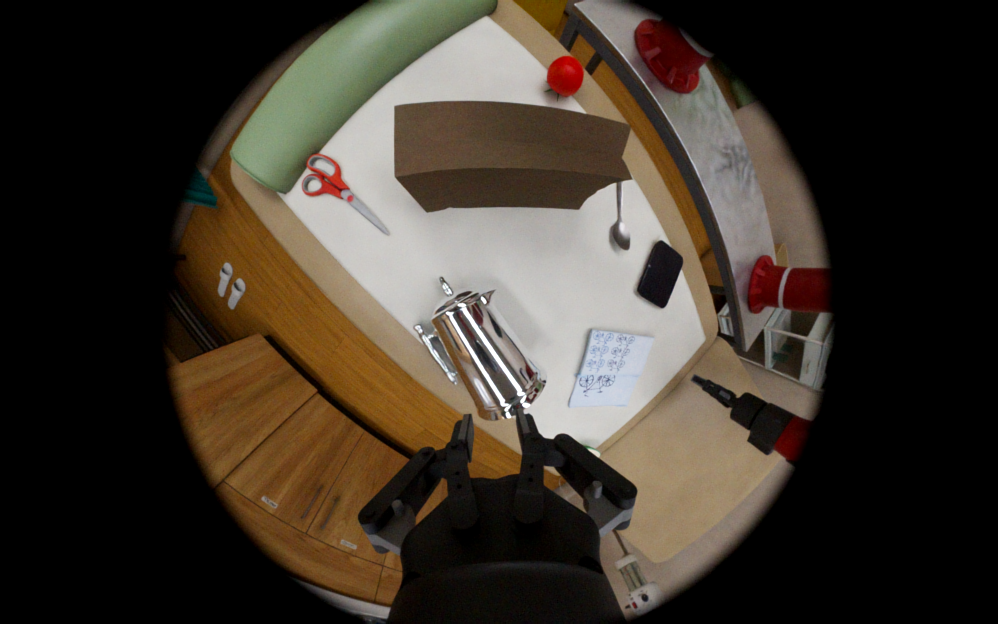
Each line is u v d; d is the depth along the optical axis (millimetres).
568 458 100
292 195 255
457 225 308
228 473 370
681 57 217
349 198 265
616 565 627
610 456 487
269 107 160
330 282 303
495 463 1335
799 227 559
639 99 310
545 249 334
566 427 440
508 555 50
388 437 1175
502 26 221
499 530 61
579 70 208
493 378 250
